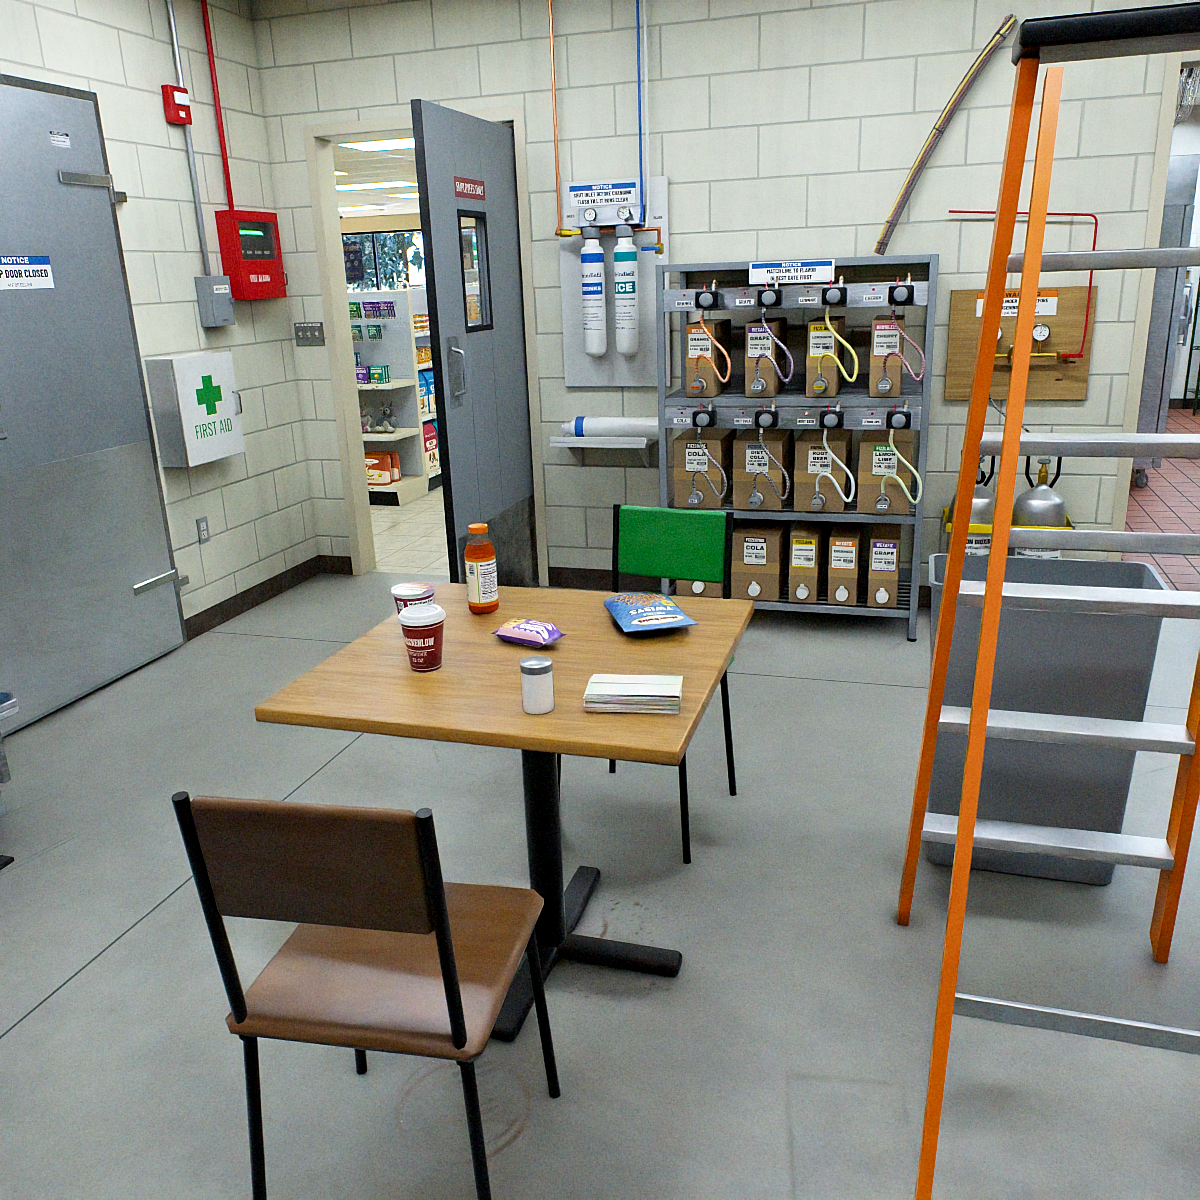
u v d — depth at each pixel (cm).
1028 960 224.2
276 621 469.2
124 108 395.6
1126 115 379.3
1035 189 138.8
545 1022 185.4
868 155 408.6
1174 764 307.4
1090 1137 178.7
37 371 359.0
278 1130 186.6
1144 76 374.1
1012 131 146.0
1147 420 651.1
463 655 208.7
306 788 312.8
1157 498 639.6
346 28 455.1
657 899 250.9
